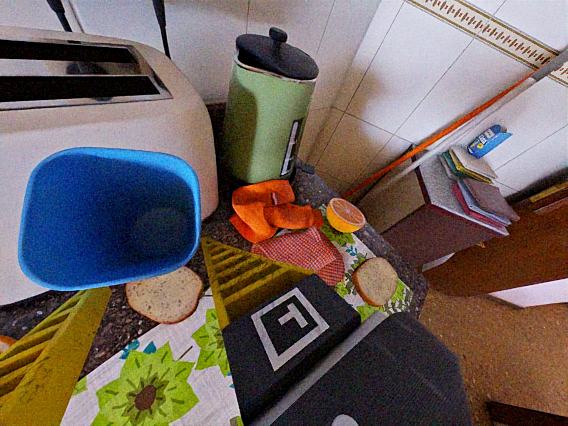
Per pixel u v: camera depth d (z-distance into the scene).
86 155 0.089
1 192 0.118
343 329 0.053
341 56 0.618
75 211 0.099
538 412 0.962
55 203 0.086
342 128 0.872
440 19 0.562
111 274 0.094
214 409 0.193
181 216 0.181
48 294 0.207
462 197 0.651
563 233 0.832
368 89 0.734
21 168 0.117
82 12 0.226
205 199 0.262
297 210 0.366
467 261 1.138
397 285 0.330
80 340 0.074
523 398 1.203
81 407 0.170
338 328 0.052
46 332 0.070
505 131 0.683
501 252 1.012
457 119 0.739
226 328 0.058
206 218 0.298
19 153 0.113
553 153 0.748
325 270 0.319
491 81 0.635
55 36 0.170
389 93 0.728
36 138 0.114
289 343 0.050
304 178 0.447
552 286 1.301
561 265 0.967
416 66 0.651
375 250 0.384
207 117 0.193
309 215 0.366
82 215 0.104
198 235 0.098
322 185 0.452
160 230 0.171
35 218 0.077
